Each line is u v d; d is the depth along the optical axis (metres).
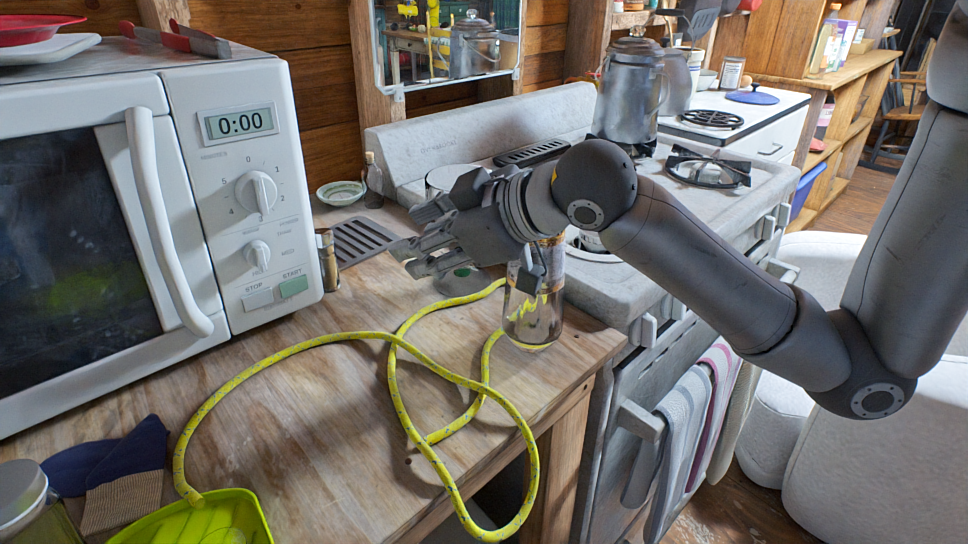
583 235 0.819
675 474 0.796
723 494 1.436
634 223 0.394
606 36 1.533
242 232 0.555
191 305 0.500
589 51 1.571
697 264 0.406
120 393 0.535
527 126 1.230
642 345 0.722
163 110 0.462
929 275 0.375
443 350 0.600
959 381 1.037
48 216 0.680
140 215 0.478
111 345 0.502
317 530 0.407
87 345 0.487
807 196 2.915
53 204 0.680
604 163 0.384
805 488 1.241
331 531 0.406
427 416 0.512
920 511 1.090
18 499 0.313
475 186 0.457
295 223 0.594
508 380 0.557
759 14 2.199
